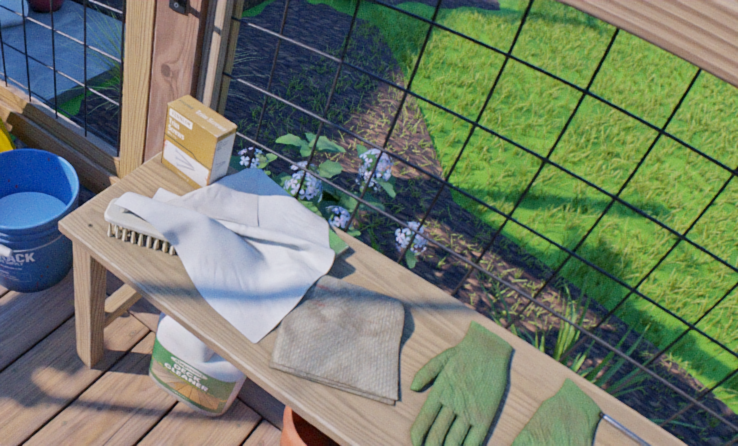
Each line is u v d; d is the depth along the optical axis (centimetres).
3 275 108.6
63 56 269.1
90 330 87.8
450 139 219.2
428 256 165.8
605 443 42.3
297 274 63.3
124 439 86.2
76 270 80.0
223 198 75.5
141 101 97.2
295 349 56.9
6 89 134.0
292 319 60.0
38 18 307.0
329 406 51.6
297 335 58.3
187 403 89.7
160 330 83.5
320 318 59.7
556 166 49.9
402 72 268.7
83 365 98.2
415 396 51.4
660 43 15.1
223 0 74.6
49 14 311.5
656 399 109.0
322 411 51.2
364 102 243.5
